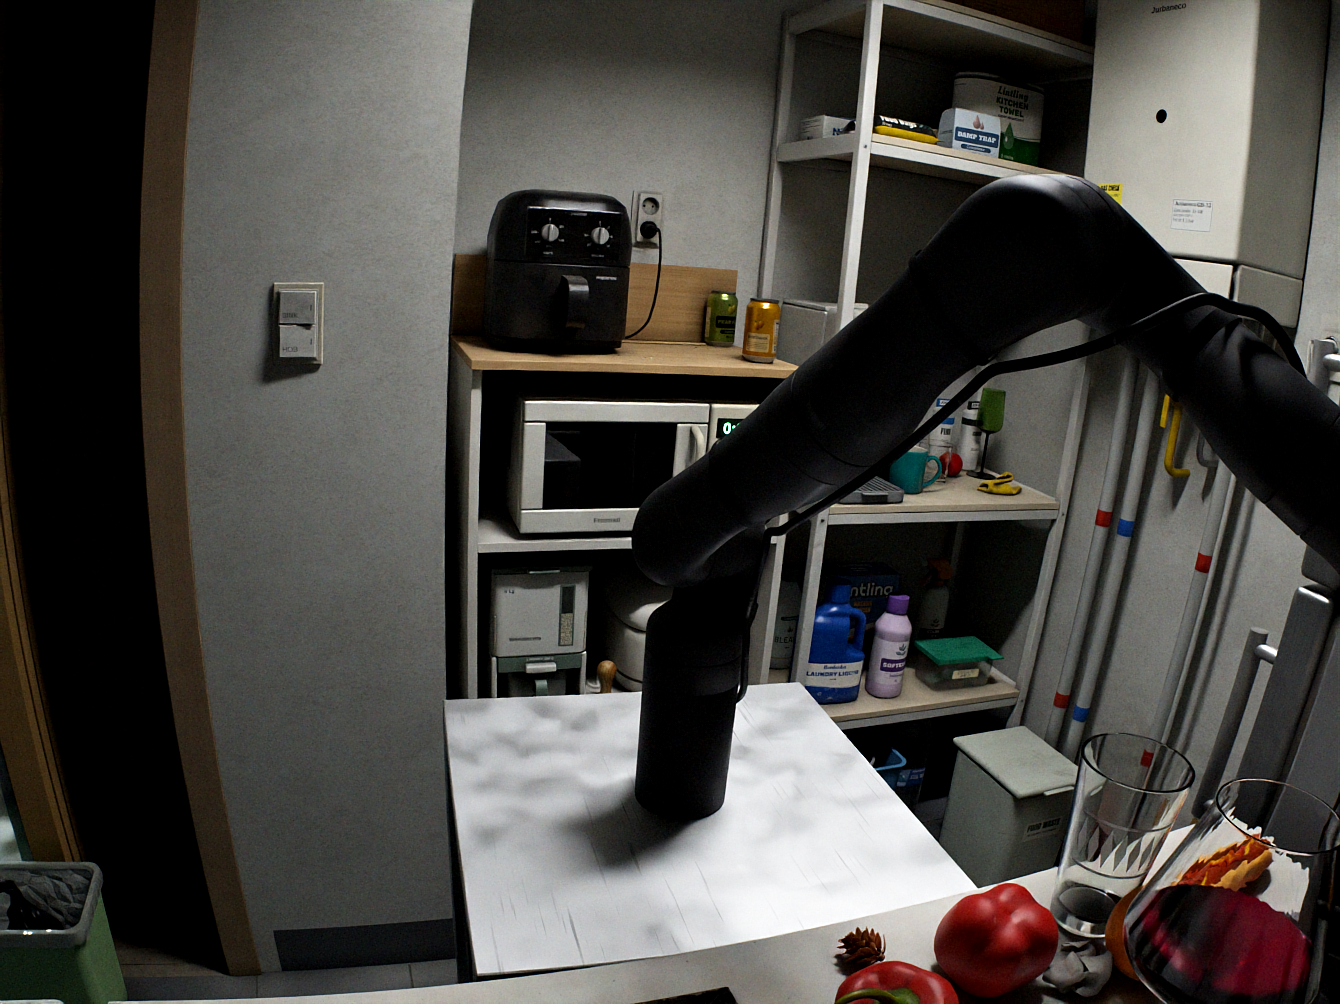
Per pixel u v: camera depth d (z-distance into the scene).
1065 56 1.728
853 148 1.658
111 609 1.409
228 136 1.125
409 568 1.407
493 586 1.720
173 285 1.153
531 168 1.844
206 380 1.218
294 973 1.546
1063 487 2.050
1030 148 1.955
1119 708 1.974
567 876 0.785
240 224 1.170
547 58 1.780
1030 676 2.196
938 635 2.380
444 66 1.197
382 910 1.576
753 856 0.837
